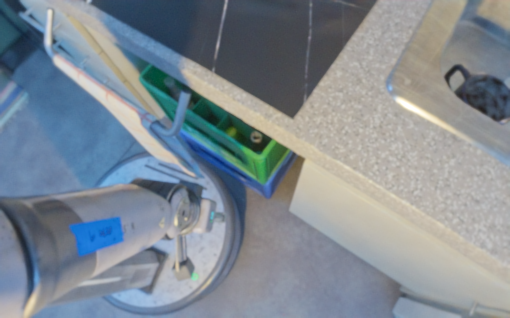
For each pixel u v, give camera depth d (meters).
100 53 0.739
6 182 1.243
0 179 1.249
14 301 0.113
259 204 1.159
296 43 0.316
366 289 1.035
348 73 0.303
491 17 0.492
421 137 0.276
